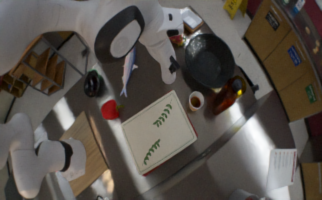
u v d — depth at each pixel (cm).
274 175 32.7
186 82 58.8
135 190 51.0
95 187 52.3
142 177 52.0
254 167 35.0
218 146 41.2
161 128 54.7
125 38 20.9
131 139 54.8
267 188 32.1
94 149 55.0
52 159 33.6
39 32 13.8
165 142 53.3
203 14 177.2
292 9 67.8
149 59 63.0
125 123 56.4
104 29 17.9
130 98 59.6
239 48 159.9
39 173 25.1
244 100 54.5
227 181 35.4
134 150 53.7
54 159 34.7
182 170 47.1
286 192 40.5
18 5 5.0
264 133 36.9
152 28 25.9
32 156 24.2
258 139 36.8
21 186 16.5
